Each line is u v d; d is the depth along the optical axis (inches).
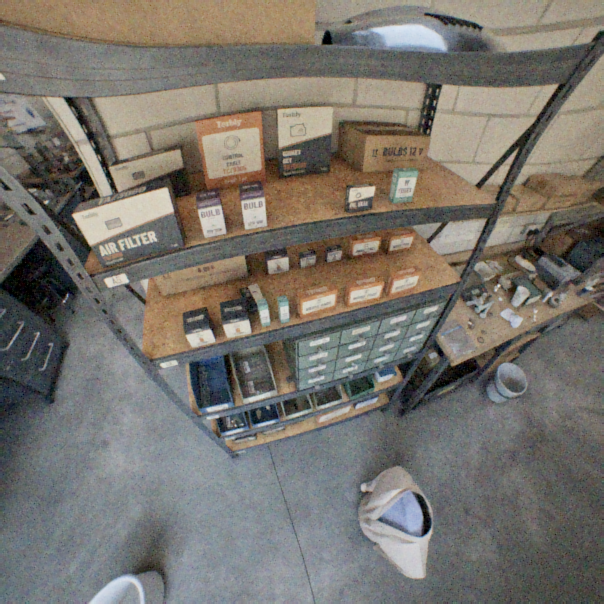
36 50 10.06
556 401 74.38
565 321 90.96
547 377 80.24
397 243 40.37
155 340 31.02
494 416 72.66
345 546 52.93
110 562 49.90
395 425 73.16
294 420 57.14
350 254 40.11
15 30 9.72
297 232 22.81
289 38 13.64
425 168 33.15
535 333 71.26
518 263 53.69
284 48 12.28
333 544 53.28
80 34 11.08
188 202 25.98
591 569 50.72
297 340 35.16
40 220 14.26
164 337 31.34
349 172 30.47
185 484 61.45
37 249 86.78
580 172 54.26
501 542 52.32
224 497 60.11
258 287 35.28
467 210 26.69
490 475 61.62
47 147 124.59
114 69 10.85
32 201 13.42
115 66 10.81
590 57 17.72
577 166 52.35
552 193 45.52
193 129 28.14
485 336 49.98
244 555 51.42
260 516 57.47
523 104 37.07
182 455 66.56
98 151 24.92
